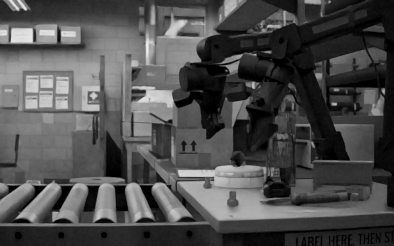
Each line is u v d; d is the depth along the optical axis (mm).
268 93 1166
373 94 9562
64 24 8795
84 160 7270
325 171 1321
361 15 1106
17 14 8684
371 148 1870
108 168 8899
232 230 976
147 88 8290
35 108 8718
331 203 1148
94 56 8866
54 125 8774
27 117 8711
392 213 1022
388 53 1083
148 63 8552
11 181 3819
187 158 2069
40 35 8404
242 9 3269
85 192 1418
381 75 2425
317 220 999
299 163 2056
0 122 8648
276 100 1160
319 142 1475
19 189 1360
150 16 8547
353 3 2965
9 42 8321
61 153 8790
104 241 944
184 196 1425
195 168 2011
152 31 8554
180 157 2067
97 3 8871
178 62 9062
